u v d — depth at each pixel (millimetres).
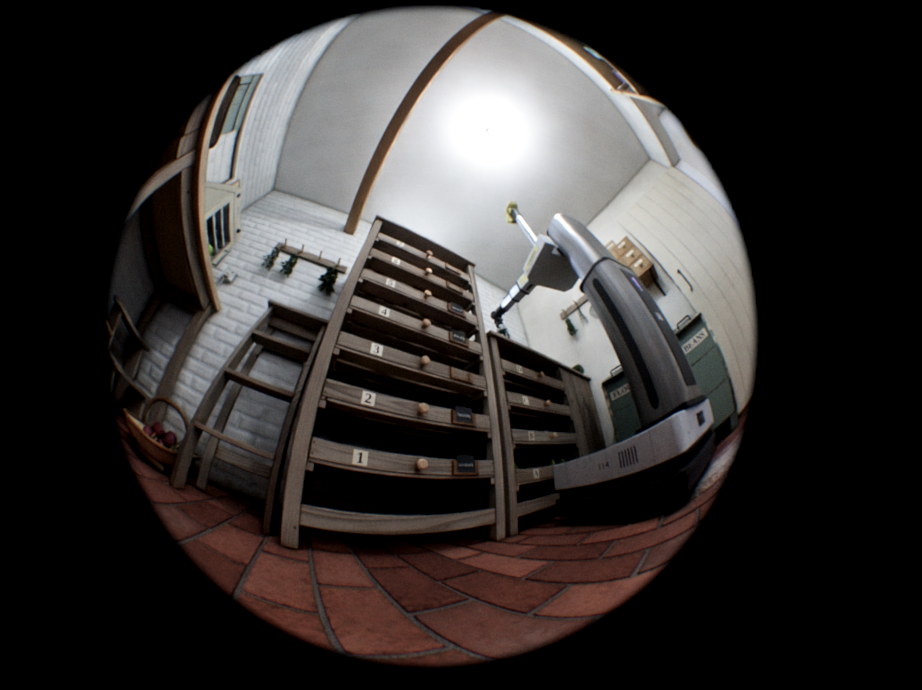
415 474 559
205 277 683
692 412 279
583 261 814
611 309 631
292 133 1204
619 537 232
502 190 1769
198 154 252
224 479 541
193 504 201
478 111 1186
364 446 994
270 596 78
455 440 884
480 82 953
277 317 1050
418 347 944
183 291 719
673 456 240
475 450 970
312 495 717
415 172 1673
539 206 1848
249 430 733
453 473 605
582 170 1443
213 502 309
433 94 1080
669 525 122
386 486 929
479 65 807
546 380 1167
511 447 780
